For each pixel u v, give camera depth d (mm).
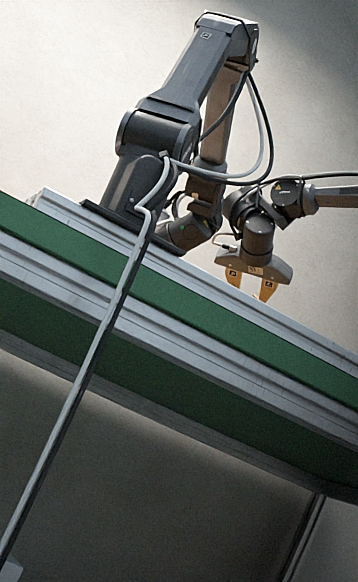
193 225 1285
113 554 1923
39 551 1885
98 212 852
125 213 862
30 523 1889
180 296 852
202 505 1988
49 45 2039
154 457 1975
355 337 2143
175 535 1963
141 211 824
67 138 2020
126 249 858
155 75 2094
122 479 1950
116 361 1462
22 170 1985
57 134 2015
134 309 850
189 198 2074
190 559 1965
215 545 1984
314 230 2149
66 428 755
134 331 847
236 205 1383
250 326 866
